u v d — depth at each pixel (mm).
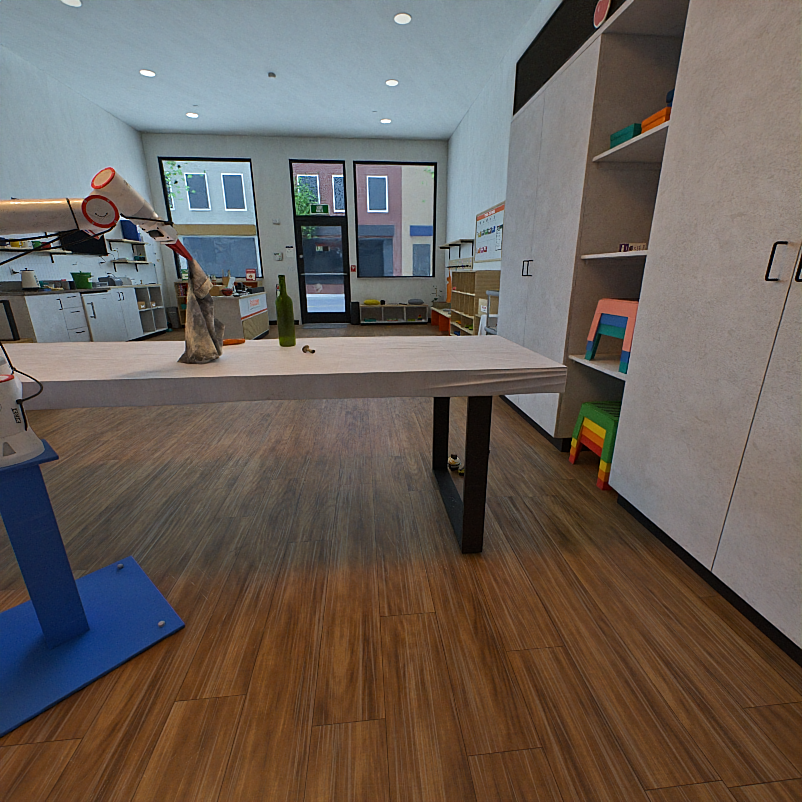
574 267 2209
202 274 1468
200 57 4952
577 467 2357
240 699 1082
